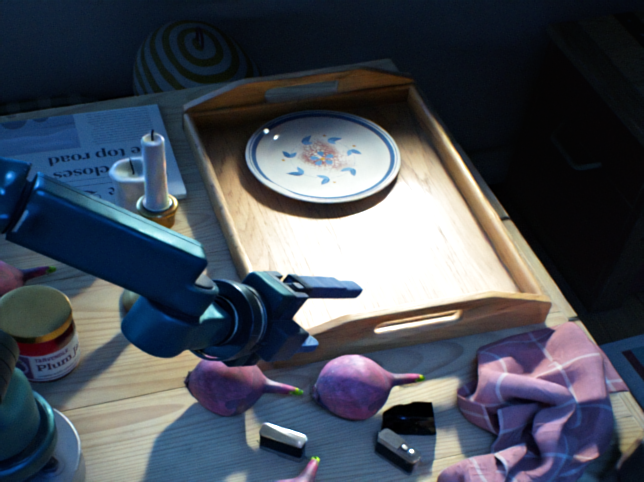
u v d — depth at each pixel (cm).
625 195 194.4
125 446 107.4
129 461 106.3
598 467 107.1
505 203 238.5
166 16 182.2
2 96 186.9
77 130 137.4
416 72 209.0
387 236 126.2
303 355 112.9
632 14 205.6
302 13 189.6
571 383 110.4
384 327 113.9
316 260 123.4
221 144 136.1
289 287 85.7
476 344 117.0
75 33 180.2
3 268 114.1
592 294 214.4
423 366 114.8
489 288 121.2
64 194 69.6
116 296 120.3
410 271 122.7
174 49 166.6
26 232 69.6
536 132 219.8
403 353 115.9
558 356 113.1
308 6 188.6
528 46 211.3
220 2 182.9
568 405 104.0
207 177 128.6
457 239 126.1
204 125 137.5
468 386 112.7
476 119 225.1
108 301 119.8
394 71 148.0
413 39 201.7
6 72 182.9
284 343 83.6
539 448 103.3
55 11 175.6
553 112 211.4
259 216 127.9
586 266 213.9
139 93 173.0
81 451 102.1
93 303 119.5
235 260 122.4
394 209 129.2
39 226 69.7
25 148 135.0
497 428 109.5
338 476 105.7
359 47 199.7
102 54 185.2
